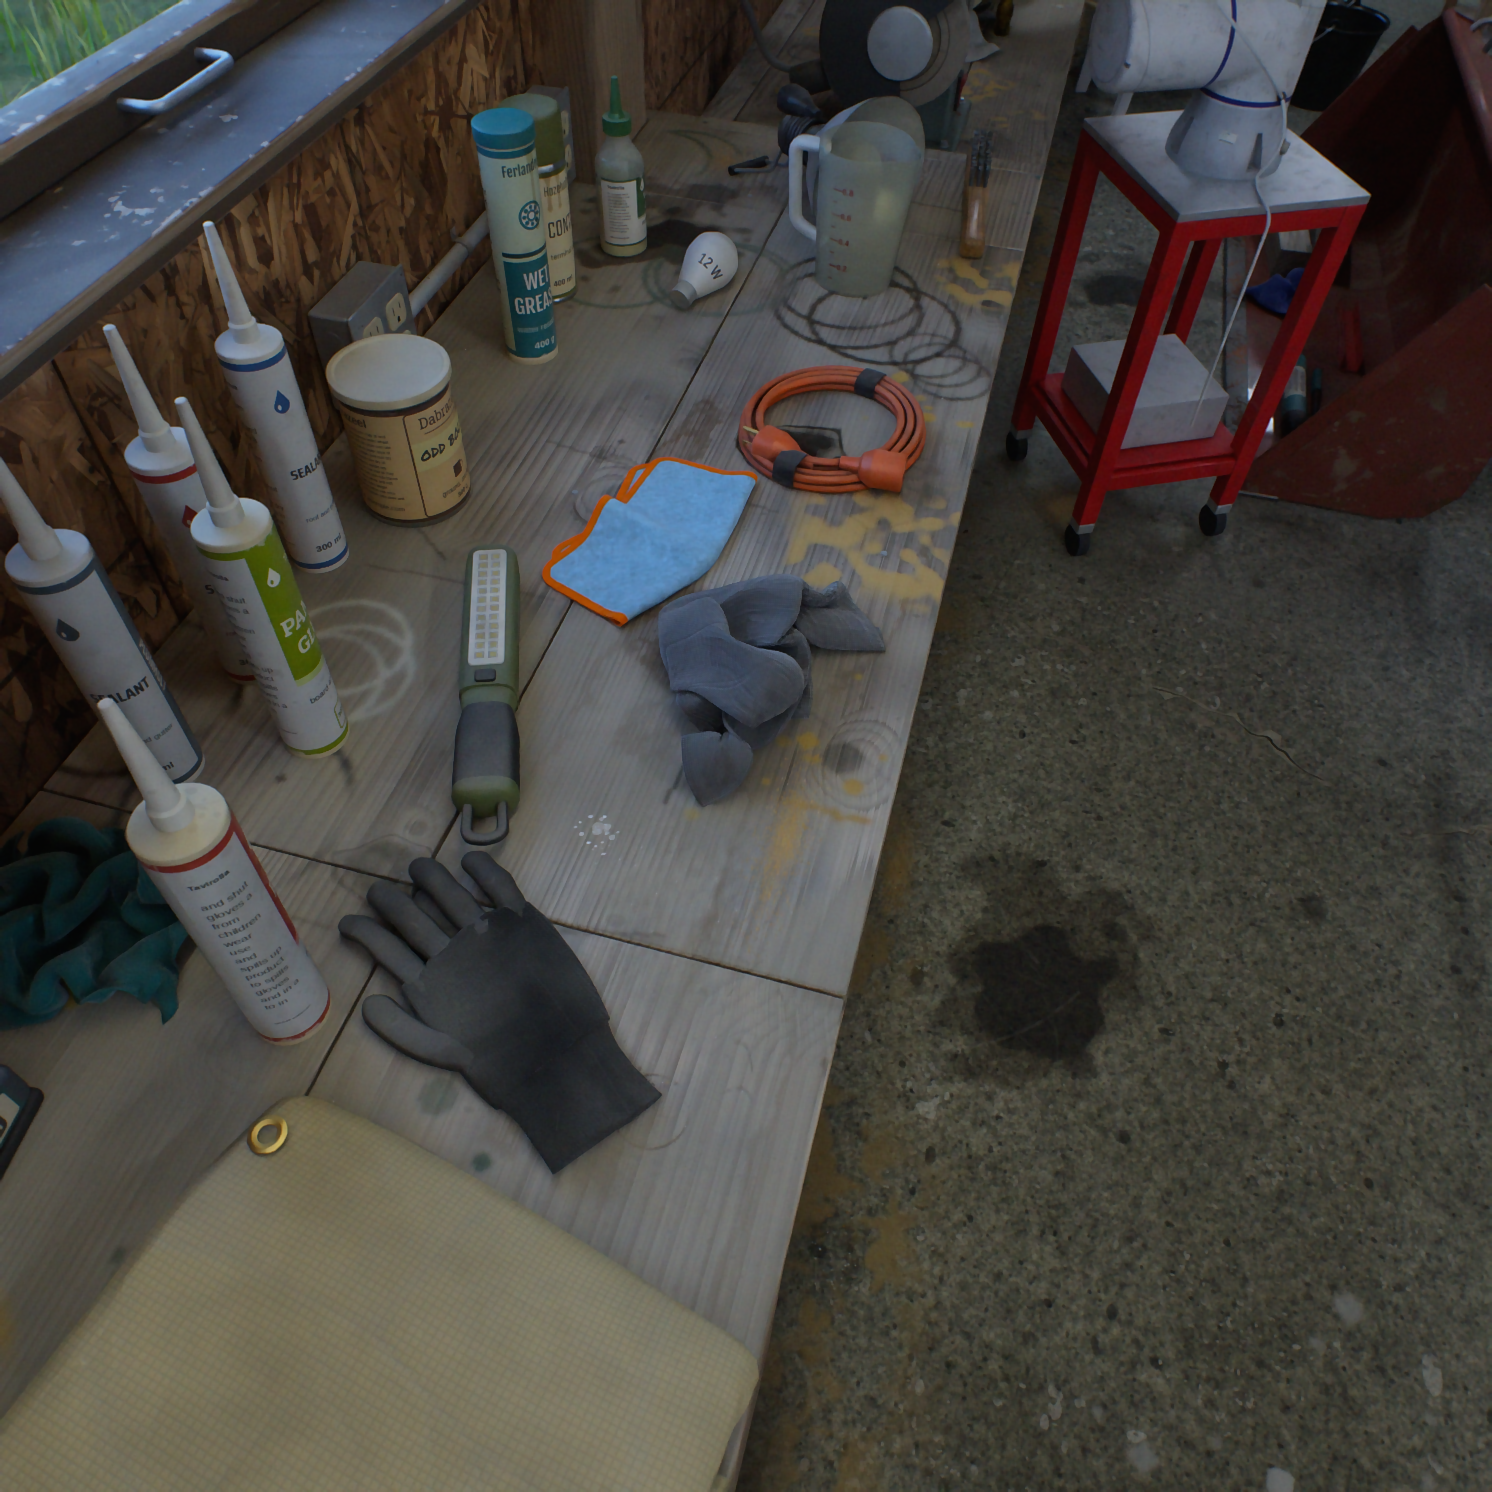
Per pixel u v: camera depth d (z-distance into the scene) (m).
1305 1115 1.696
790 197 1.325
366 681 0.927
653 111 1.640
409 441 0.981
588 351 1.241
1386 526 2.575
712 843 0.833
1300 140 2.091
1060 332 3.064
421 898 0.798
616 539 1.024
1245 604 2.400
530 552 1.031
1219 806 2.060
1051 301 2.377
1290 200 1.937
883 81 1.748
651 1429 0.555
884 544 1.049
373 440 0.978
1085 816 2.038
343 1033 0.733
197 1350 0.569
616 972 0.765
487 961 0.748
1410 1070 1.745
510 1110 0.696
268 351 0.850
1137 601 2.399
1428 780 2.109
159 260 0.839
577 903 0.798
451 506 1.051
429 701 0.914
